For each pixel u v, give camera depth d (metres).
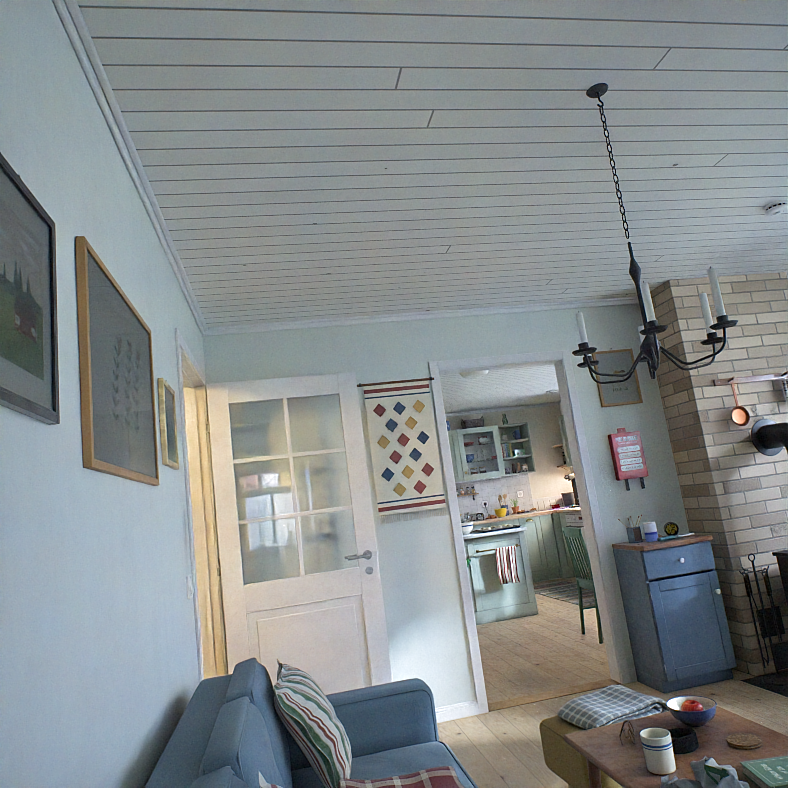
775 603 3.723
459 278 3.514
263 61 1.658
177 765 1.354
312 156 2.128
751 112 2.217
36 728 0.914
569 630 5.364
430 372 3.988
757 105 2.178
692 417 3.952
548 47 1.750
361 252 2.978
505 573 6.186
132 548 1.586
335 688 3.322
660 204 2.888
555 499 9.130
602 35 1.730
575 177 2.523
